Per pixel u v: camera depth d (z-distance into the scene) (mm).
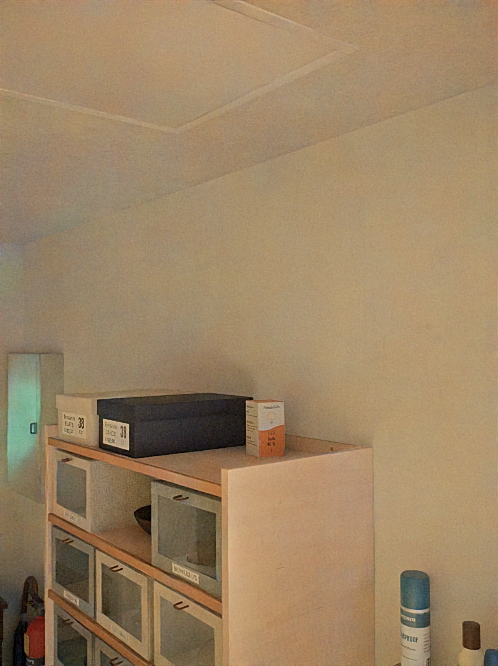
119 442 1436
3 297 2821
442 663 1186
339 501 1253
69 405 1630
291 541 1176
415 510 1235
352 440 1360
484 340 1125
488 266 1120
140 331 2059
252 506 1123
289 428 1512
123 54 988
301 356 1482
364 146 1340
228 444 1517
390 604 1280
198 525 1366
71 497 1729
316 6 856
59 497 1710
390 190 1286
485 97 1126
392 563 1277
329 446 1390
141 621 1466
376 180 1314
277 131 1362
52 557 1689
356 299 1354
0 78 1074
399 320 1267
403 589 1139
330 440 1410
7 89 1120
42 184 1797
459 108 1166
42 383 2468
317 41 948
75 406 1605
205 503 1161
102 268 2270
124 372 2140
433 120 1209
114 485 1553
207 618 1148
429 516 1210
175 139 1410
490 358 1116
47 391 2479
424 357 1221
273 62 1021
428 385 1214
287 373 1519
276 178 1554
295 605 1178
